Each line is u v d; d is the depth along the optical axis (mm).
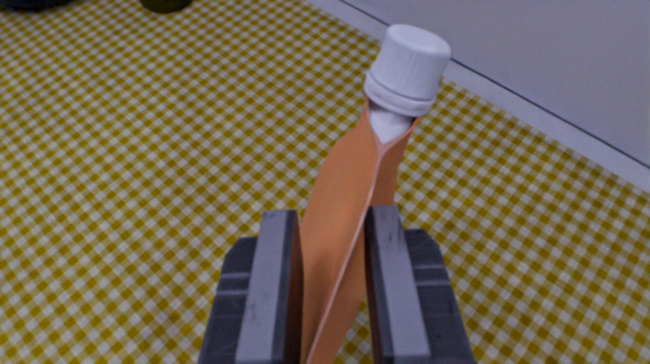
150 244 379
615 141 417
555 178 404
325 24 528
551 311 340
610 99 393
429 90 96
